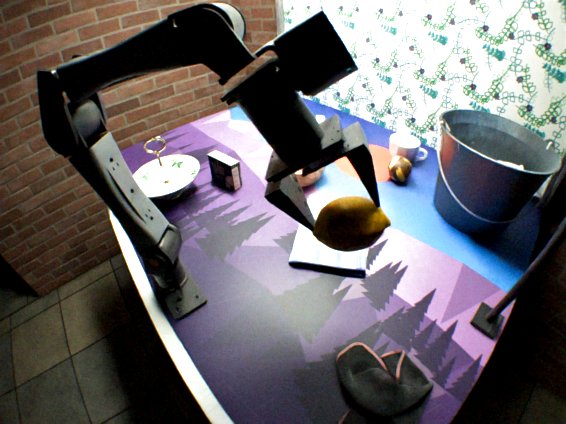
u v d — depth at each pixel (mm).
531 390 892
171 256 460
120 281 1572
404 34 826
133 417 958
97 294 1487
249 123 1167
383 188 778
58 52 980
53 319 1319
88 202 1454
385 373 368
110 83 263
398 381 362
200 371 412
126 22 1131
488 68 663
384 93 1017
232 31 218
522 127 587
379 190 771
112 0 1022
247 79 262
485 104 725
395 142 915
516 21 525
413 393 333
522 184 454
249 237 654
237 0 1449
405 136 898
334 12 993
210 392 387
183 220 709
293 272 571
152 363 1183
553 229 715
